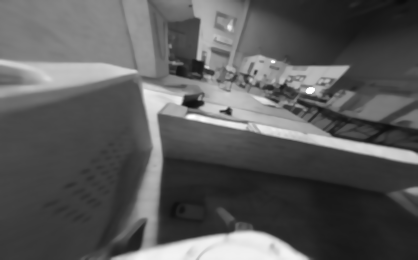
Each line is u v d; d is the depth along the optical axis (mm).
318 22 11702
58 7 159
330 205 227
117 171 124
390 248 192
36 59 147
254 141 193
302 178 272
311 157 218
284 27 11787
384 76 10303
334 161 224
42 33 149
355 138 3141
